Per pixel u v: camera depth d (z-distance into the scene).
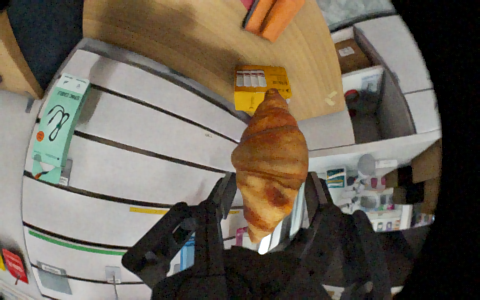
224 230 0.351
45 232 0.117
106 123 0.215
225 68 0.283
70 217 0.153
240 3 0.124
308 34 0.132
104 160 0.208
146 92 0.266
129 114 0.242
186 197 0.297
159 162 0.270
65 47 0.136
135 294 0.182
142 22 0.170
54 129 0.104
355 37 0.192
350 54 0.255
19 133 0.104
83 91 0.129
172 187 0.280
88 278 0.137
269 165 0.080
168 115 0.293
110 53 0.230
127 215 0.219
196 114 0.337
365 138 0.376
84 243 0.165
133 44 0.223
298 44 0.163
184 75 0.351
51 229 0.122
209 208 0.081
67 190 0.162
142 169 0.249
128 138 0.238
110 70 0.219
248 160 0.091
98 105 0.206
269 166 0.080
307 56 0.178
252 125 0.101
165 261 0.059
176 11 0.152
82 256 0.147
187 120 0.336
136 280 0.195
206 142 0.346
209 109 0.365
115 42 0.209
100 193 0.197
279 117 0.087
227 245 0.353
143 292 0.194
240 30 0.177
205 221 0.072
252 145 0.089
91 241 0.167
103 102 0.212
